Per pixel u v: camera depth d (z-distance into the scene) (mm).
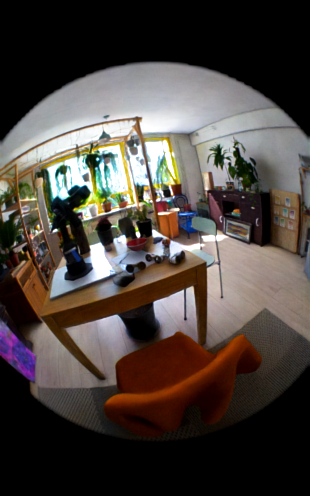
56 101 671
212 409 308
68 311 632
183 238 3353
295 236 1771
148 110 1711
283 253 1967
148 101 1393
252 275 1748
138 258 1001
